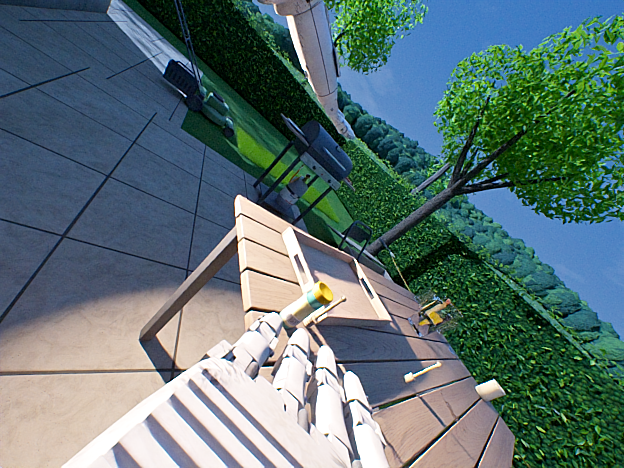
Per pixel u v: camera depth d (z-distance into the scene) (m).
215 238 1.550
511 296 3.431
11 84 1.176
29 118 1.122
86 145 1.269
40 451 0.552
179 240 1.308
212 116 2.969
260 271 0.464
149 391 0.774
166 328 0.946
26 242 0.796
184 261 1.236
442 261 4.288
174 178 1.660
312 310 0.380
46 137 1.121
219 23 5.241
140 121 1.827
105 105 1.633
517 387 3.031
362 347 0.561
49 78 1.405
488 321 3.497
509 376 3.120
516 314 3.316
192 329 1.022
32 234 0.824
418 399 0.595
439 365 0.574
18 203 0.855
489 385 1.063
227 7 5.099
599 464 2.424
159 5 4.810
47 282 0.767
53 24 1.833
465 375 1.126
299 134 2.090
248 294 0.397
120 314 0.859
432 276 4.304
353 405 0.101
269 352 0.090
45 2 1.879
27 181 0.928
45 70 1.425
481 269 3.821
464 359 3.513
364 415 0.098
